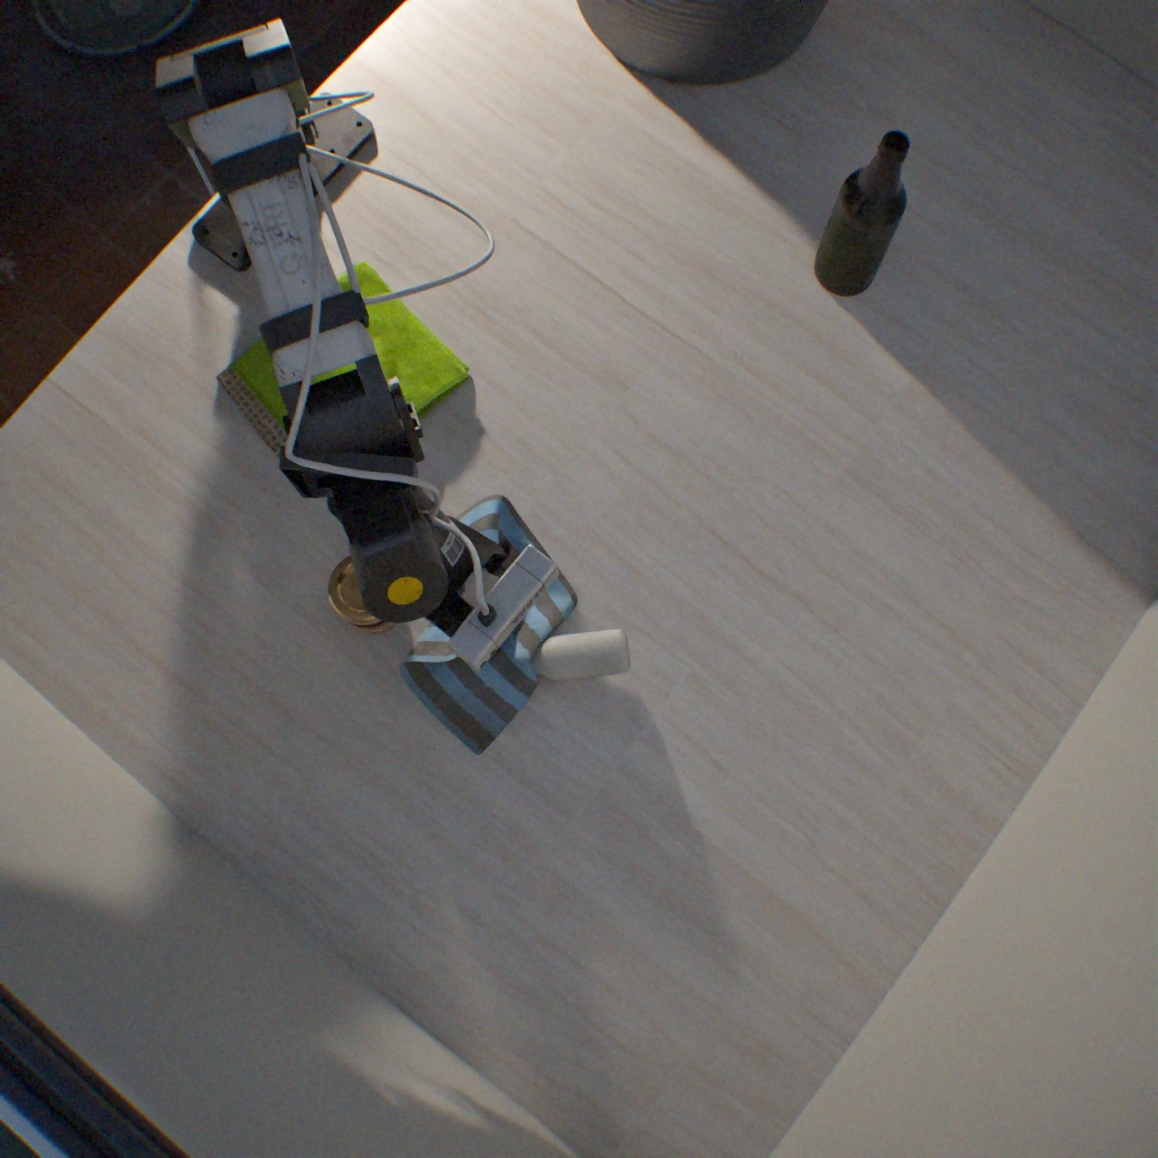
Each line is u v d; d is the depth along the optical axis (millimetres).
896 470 1161
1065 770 1025
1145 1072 562
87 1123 391
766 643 1122
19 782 769
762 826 1084
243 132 781
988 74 1265
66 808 803
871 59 1267
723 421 1171
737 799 1089
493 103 1250
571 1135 1022
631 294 1200
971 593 1134
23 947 523
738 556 1140
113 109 2114
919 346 1190
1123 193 1233
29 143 2099
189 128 783
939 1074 803
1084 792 939
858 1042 1022
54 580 1131
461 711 1103
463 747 1099
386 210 1221
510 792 1090
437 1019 1044
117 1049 499
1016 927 870
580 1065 1036
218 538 1142
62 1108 392
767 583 1135
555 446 1164
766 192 1228
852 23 1277
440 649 1080
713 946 1060
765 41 1169
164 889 809
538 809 1086
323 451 821
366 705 1107
